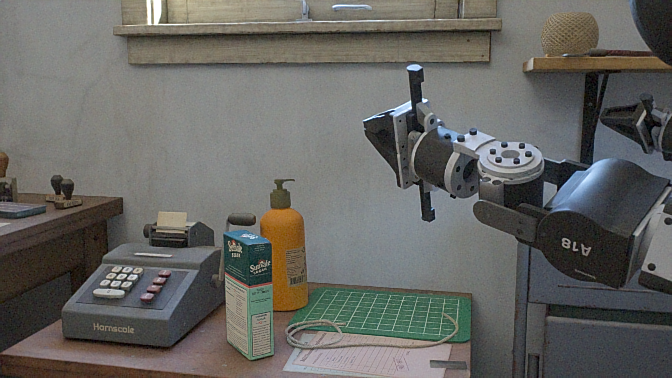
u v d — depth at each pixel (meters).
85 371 0.923
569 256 0.501
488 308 1.238
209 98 1.291
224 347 0.976
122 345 0.981
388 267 1.268
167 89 1.308
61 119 1.370
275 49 1.234
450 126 1.199
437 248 1.241
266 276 0.920
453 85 1.186
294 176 1.279
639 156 1.137
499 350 1.246
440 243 1.238
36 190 1.411
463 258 1.233
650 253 0.458
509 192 0.535
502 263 1.219
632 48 1.112
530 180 0.530
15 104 1.388
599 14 1.115
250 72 1.265
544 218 0.499
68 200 1.238
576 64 0.931
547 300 1.120
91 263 1.328
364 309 1.135
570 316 1.126
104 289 1.001
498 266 1.221
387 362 0.923
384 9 1.240
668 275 0.450
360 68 1.218
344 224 1.273
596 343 1.085
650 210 0.482
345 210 1.268
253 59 1.246
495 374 1.256
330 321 1.052
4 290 1.081
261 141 1.282
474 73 1.175
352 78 1.224
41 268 1.173
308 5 1.270
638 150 1.136
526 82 1.158
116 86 1.331
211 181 1.319
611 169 0.520
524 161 0.533
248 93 1.272
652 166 1.135
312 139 1.259
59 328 1.049
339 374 0.885
